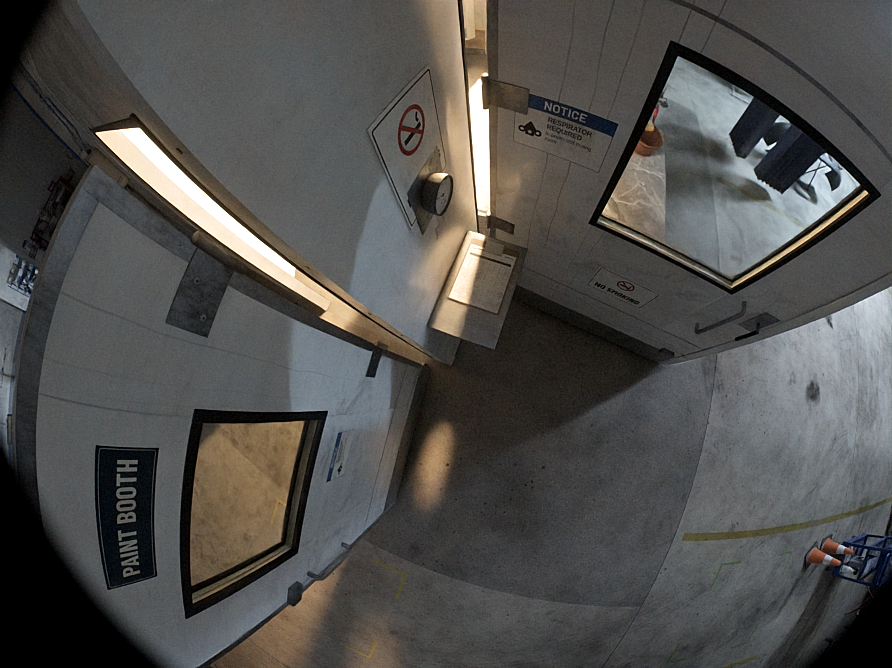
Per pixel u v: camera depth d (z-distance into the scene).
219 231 1.101
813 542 0.891
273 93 0.254
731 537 1.254
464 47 0.663
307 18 0.240
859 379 1.561
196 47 0.134
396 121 0.526
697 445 1.682
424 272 0.982
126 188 1.706
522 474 1.718
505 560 1.433
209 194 0.310
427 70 0.552
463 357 2.078
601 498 1.600
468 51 3.877
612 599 1.192
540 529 1.532
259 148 0.262
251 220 0.322
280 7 0.198
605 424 1.832
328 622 1.064
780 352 1.899
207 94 0.171
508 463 1.755
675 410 1.823
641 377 1.955
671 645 0.808
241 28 0.171
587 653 0.934
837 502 1.002
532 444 1.806
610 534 1.466
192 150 0.180
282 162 0.305
